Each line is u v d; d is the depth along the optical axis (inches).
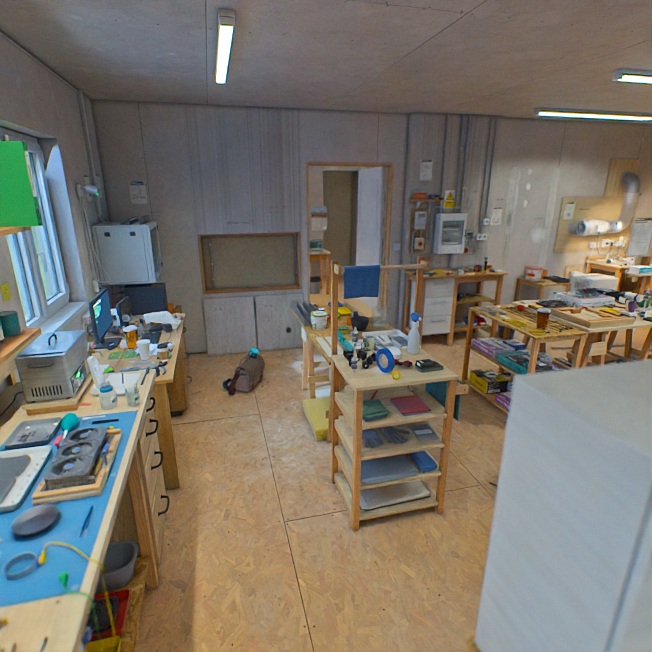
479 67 114.09
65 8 76.69
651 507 22.27
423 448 88.84
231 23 77.90
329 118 174.53
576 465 26.79
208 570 81.57
